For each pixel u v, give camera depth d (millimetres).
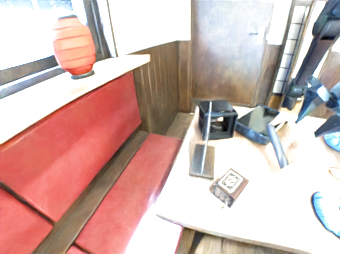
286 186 309
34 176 346
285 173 340
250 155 405
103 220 504
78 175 503
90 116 528
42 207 370
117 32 659
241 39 1295
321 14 341
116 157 781
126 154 808
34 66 379
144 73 979
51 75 427
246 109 629
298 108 1323
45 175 379
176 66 1642
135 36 804
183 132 1635
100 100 565
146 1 835
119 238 452
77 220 501
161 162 745
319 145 407
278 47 1208
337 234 207
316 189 288
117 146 720
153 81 1134
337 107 229
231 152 421
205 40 1416
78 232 464
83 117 497
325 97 231
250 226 249
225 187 286
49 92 312
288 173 339
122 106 713
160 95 1318
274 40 1191
